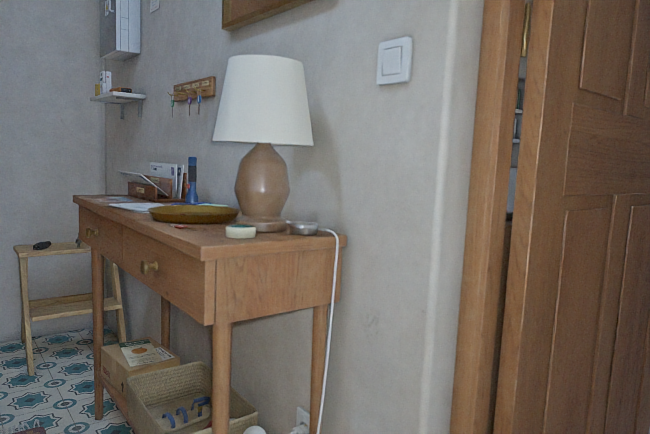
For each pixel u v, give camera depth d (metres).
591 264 1.076
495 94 0.852
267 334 1.332
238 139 0.947
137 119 2.122
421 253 0.893
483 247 0.882
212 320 0.884
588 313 1.098
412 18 0.888
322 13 1.092
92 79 2.471
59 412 1.764
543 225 0.916
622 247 1.170
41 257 2.425
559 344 1.025
